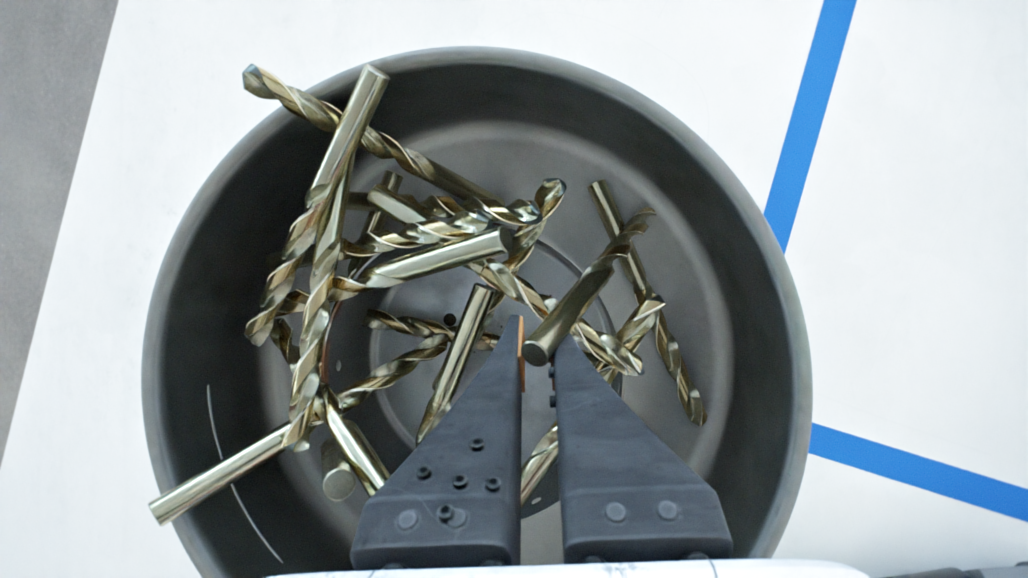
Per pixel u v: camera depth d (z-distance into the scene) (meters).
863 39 0.266
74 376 0.313
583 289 0.200
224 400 0.254
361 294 0.253
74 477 0.313
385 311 0.272
